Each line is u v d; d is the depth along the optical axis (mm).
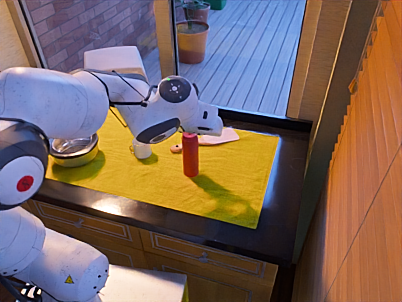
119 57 2098
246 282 1080
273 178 1123
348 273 677
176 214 1010
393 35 740
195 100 765
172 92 724
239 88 3335
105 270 658
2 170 391
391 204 536
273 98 3184
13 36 1712
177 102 721
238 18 4886
